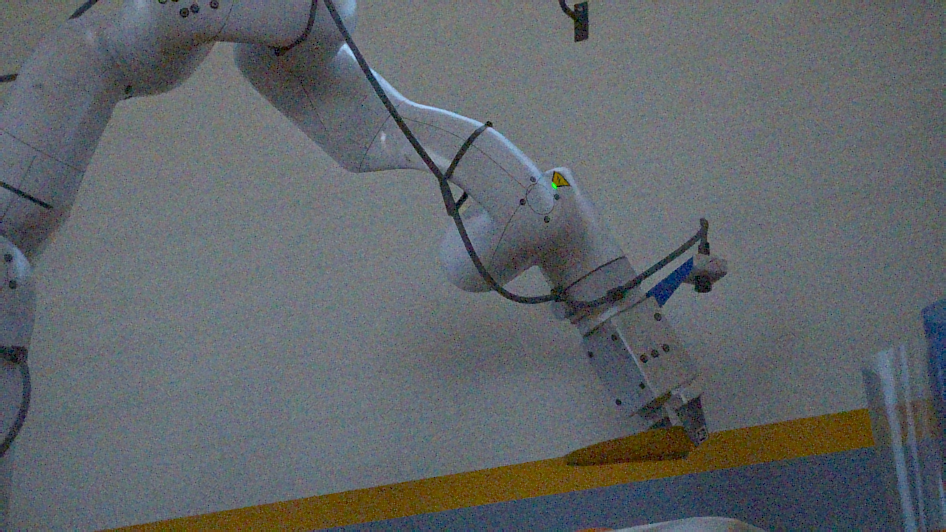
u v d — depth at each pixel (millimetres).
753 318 2104
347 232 2425
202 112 2622
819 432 2020
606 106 2297
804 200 2123
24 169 1617
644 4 2321
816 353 2052
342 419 2329
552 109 2334
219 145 2586
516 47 2394
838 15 2183
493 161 1758
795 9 2213
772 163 2159
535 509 2155
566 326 2218
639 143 2255
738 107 2206
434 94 2433
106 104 1686
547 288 2249
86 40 1711
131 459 2471
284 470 2345
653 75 2279
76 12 1776
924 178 2061
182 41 1677
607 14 2343
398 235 2384
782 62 2198
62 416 2556
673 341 1835
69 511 2493
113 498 2464
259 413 2395
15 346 1556
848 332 2043
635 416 2134
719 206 2173
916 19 2132
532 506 2158
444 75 2436
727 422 2076
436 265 2339
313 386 2368
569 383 2190
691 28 2275
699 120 2226
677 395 1804
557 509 2141
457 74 2426
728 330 2114
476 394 2247
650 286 2181
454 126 1770
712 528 1617
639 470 2108
